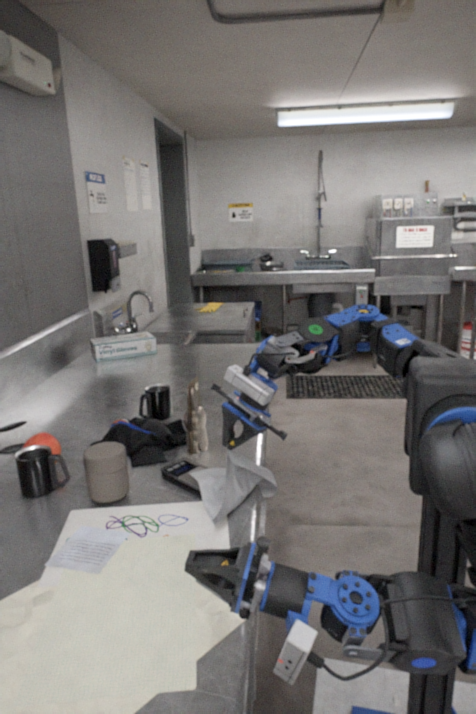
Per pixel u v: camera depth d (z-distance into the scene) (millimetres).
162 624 694
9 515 965
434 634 552
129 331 2442
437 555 746
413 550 2230
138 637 674
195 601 733
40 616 716
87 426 1363
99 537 887
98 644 665
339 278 4453
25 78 1553
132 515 950
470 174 4825
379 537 2326
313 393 4158
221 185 5054
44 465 1015
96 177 2328
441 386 656
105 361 1969
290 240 5140
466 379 651
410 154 4824
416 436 672
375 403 3914
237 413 946
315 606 1935
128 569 803
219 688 599
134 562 819
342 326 958
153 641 667
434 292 4471
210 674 618
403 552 2219
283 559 2202
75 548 858
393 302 4622
